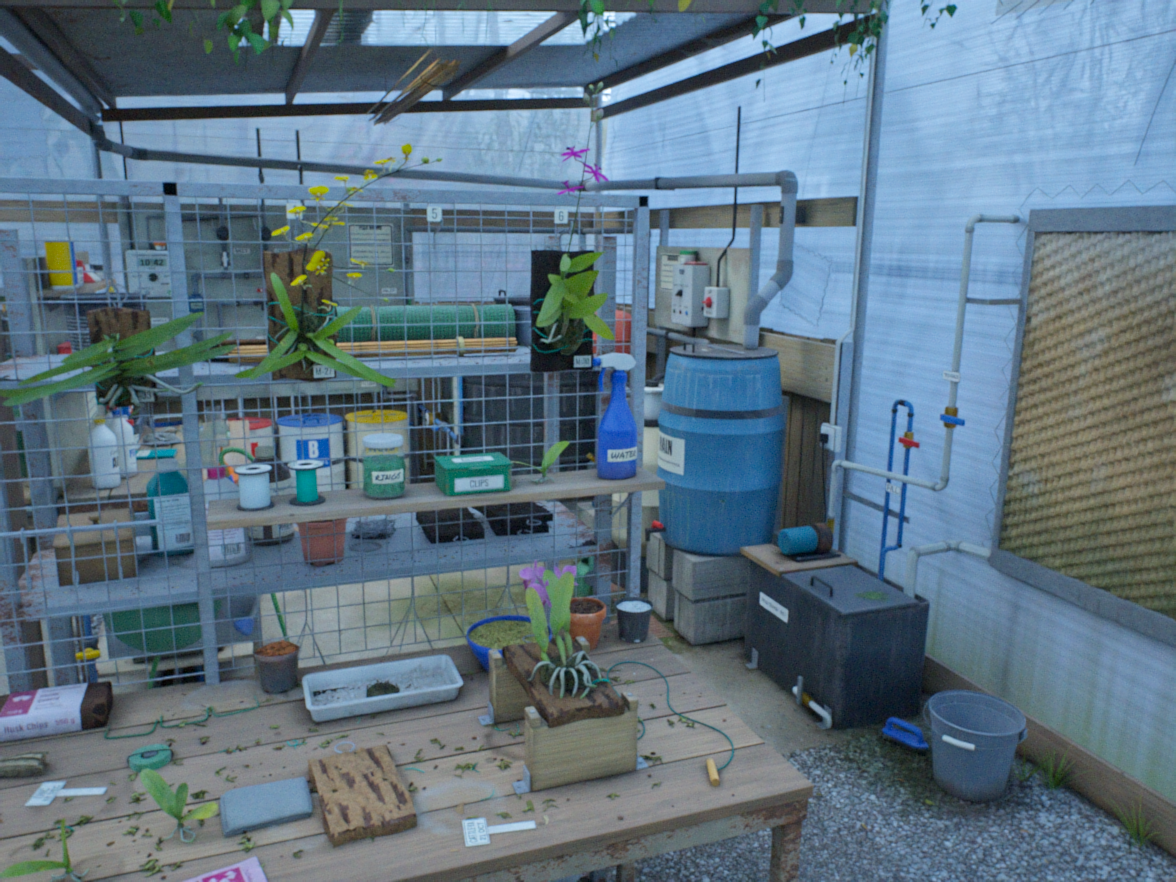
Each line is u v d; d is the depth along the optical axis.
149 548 2.023
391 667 1.790
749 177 4.142
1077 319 2.808
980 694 3.028
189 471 1.672
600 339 1.896
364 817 1.343
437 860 1.279
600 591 2.099
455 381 5.234
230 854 1.286
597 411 2.022
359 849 1.300
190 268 5.379
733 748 1.564
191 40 3.792
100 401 1.549
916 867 2.564
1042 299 2.928
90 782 1.451
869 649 3.237
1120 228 2.639
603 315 1.959
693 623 3.920
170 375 1.691
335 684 1.755
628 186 5.399
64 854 1.231
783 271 3.949
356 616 4.211
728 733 1.617
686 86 4.842
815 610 3.328
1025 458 3.032
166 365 1.523
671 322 5.024
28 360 1.869
